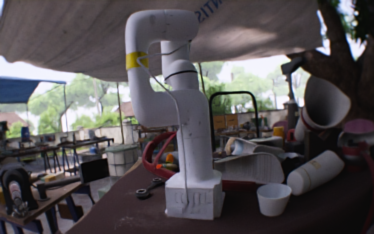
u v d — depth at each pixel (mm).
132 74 366
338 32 1538
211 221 322
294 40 1474
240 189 432
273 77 29927
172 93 387
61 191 788
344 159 313
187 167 389
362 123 1011
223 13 1318
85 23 1382
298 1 904
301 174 303
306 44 1552
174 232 305
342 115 312
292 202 295
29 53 1820
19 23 1308
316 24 1118
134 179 687
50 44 1658
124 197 511
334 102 364
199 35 1626
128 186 608
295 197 309
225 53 2174
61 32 1476
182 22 355
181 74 442
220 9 1300
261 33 1501
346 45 1461
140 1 1210
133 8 1284
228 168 603
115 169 1520
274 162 415
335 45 1646
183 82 447
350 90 1406
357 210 158
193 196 345
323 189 283
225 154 916
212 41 1745
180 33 372
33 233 1418
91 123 12704
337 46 1610
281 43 1601
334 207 194
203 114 381
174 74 450
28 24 1299
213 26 1482
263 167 455
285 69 858
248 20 1313
